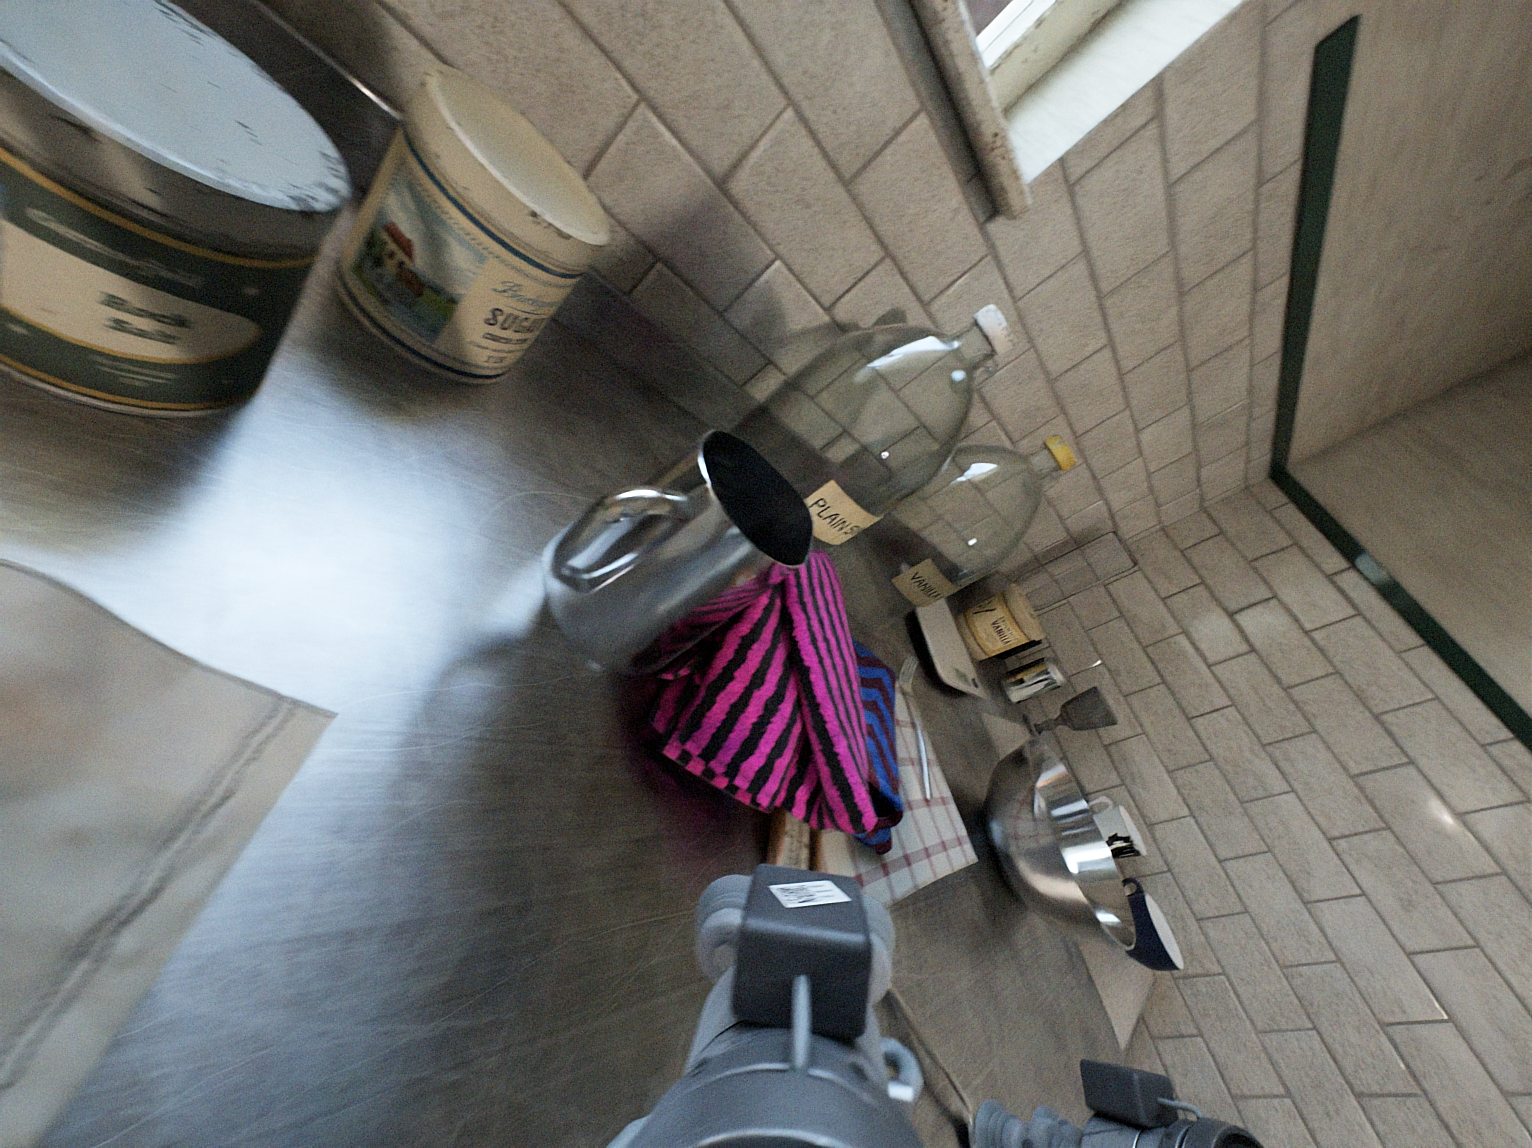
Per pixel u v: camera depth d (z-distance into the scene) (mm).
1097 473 876
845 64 373
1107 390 713
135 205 155
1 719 142
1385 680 840
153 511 198
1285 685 913
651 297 481
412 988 188
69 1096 129
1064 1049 532
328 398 272
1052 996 569
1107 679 1083
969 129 407
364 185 362
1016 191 439
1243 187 511
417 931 197
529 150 299
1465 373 861
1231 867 888
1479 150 534
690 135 388
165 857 159
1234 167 493
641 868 278
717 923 188
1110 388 711
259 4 289
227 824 172
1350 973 777
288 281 199
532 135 312
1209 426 831
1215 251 565
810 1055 102
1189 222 530
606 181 401
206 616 195
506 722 261
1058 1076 498
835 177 432
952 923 486
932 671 785
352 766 206
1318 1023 782
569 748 279
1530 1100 659
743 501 353
